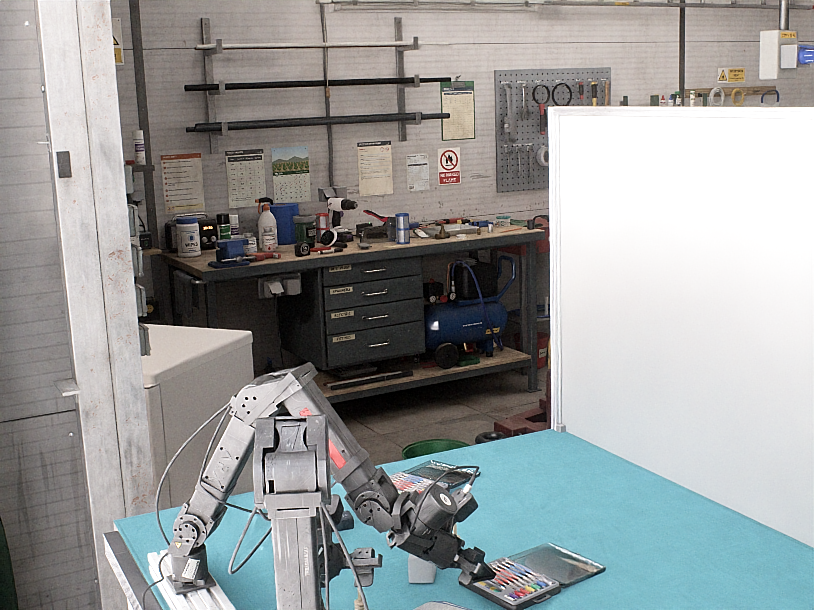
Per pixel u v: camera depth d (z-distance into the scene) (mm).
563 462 2393
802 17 7192
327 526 1441
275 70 5399
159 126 5154
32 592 2598
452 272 5484
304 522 1212
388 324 5206
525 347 6026
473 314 5535
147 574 1901
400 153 5834
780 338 1917
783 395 1927
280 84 5219
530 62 6155
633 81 6554
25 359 2498
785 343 1907
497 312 5602
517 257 6340
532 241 5565
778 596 1731
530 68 6162
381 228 5273
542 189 6348
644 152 2200
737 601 1721
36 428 2538
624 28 6452
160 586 1824
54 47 2277
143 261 5226
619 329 2356
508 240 5436
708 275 2070
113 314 2393
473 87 5989
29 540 2573
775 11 7056
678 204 2124
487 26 5972
